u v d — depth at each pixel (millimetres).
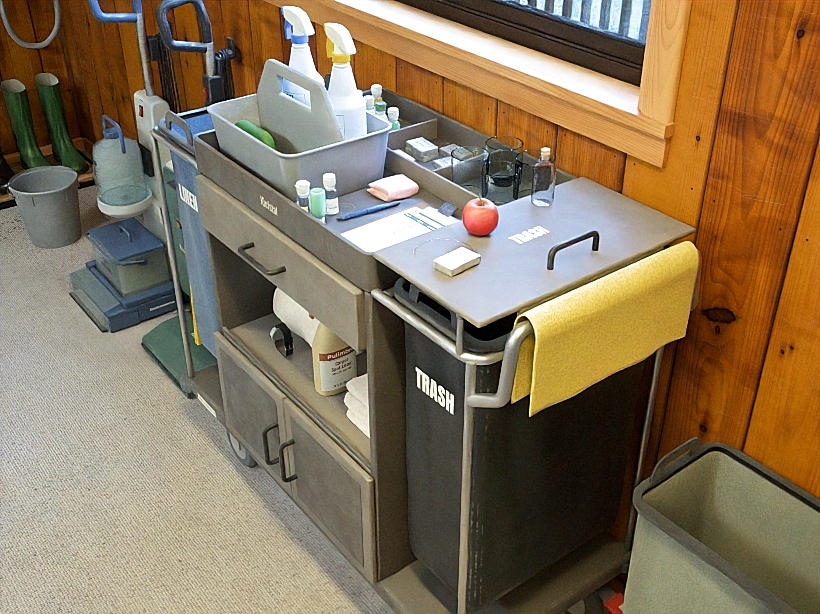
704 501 1772
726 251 1624
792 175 1473
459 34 2058
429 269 1472
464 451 1499
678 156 1641
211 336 2402
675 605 1623
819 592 1639
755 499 1686
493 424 1515
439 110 2147
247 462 2541
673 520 1727
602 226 1593
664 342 1579
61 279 3431
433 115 2070
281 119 1924
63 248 3627
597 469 1790
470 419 1461
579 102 1753
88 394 2860
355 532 1911
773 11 1408
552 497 1733
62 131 4115
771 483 1654
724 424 1761
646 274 1461
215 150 1891
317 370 1968
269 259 1813
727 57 1500
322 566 2288
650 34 1602
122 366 2980
